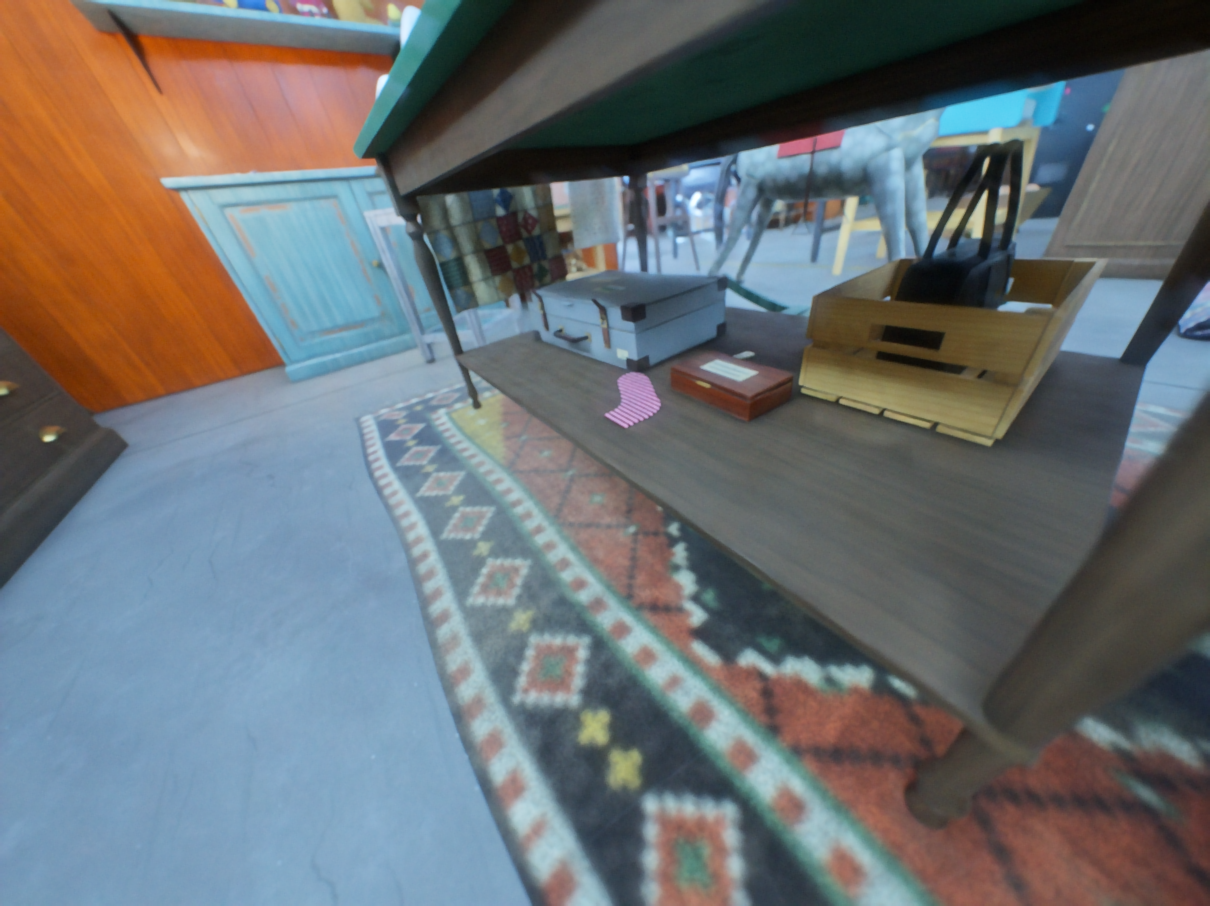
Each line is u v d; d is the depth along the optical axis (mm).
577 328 986
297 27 1560
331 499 925
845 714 430
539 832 380
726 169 1470
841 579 364
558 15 309
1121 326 1224
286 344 1726
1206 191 1407
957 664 291
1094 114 2820
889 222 1063
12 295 1493
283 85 1730
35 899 383
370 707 502
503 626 574
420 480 941
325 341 1810
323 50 1767
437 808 406
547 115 370
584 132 971
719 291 954
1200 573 151
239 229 1517
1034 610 318
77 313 1602
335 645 586
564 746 436
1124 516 172
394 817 404
